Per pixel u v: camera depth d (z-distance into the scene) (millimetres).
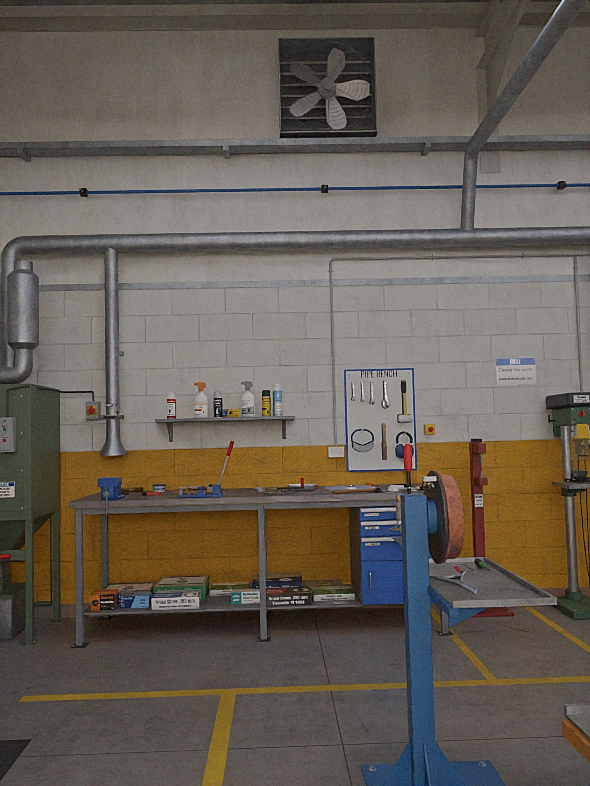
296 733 2948
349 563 5052
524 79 3859
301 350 5134
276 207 5192
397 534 4358
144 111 5207
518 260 5217
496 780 2488
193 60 5240
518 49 5314
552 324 5196
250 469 5073
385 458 5051
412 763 2371
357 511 4472
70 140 5179
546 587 5080
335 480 5085
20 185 5150
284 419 4914
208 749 2818
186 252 5154
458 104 5276
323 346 5140
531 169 5261
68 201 5152
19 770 2679
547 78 5306
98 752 2816
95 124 5192
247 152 5164
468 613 2229
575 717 1261
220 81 5236
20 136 5171
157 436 5069
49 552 5000
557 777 2522
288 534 5053
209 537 5036
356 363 5139
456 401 5142
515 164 5260
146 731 3006
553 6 5242
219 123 5217
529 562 5087
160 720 3120
